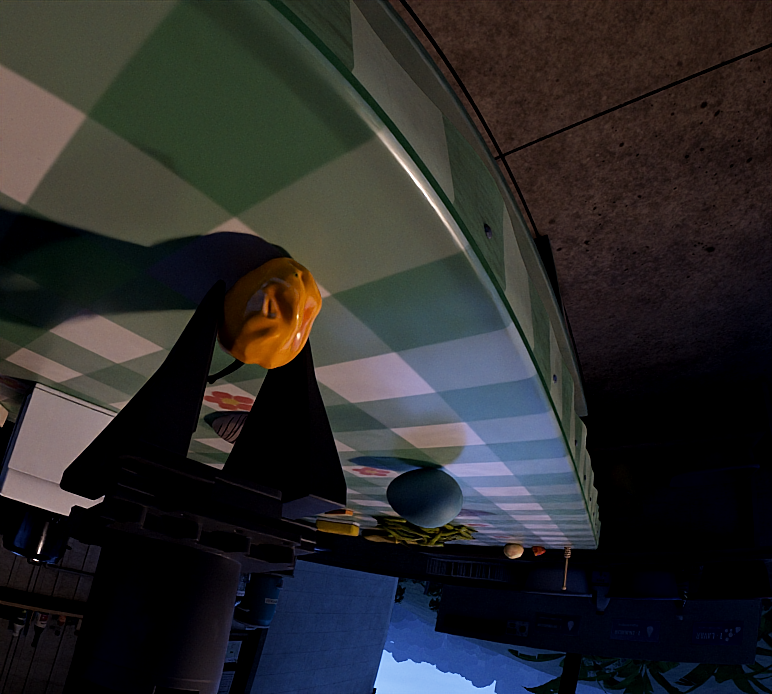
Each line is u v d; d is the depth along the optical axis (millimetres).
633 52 347
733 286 520
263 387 192
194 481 138
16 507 2059
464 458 308
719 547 782
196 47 91
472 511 511
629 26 318
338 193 120
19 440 430
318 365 233
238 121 108
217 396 332
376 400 253
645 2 269
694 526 935
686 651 719
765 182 294
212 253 169
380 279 149
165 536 133
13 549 1957
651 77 355
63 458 443
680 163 429
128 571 139
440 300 146
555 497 345
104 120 121
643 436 1329
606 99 447
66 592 2417
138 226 167
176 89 104
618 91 419
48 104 120
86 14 89
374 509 687
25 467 425
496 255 134
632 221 611
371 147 100
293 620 3337
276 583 2866
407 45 281
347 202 122
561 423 211
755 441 666
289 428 163
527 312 160
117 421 188
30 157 145
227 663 2872
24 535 1963
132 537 147
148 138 124
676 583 798
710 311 631
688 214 494
